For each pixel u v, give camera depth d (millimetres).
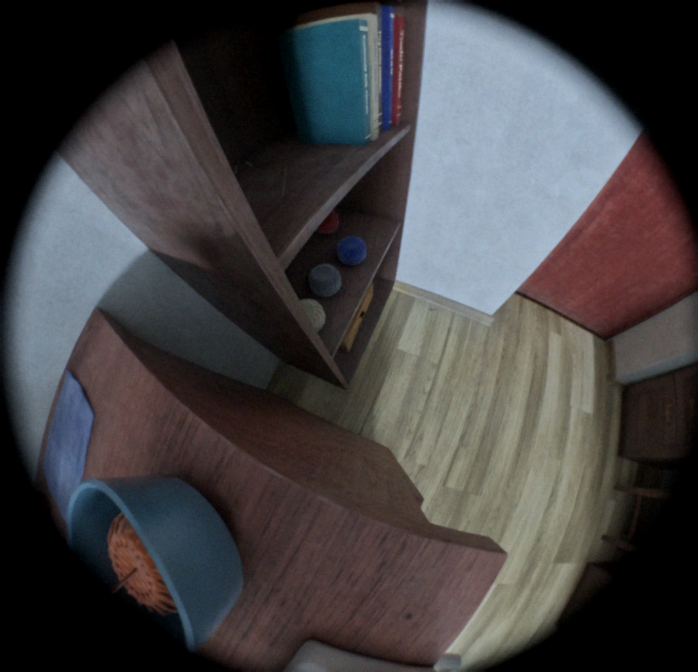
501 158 352
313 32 122
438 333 939
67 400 134
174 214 125
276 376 855
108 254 192
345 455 311
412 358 904
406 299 1013
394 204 593
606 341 846
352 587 83
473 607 68
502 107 248
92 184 110
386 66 203
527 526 576
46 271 110
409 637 62
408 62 222
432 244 713
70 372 148
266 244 151
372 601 78
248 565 88
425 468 733
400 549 93
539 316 940
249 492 109
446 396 834
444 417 803
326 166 261
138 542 51
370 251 599
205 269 219
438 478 713
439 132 365
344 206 675
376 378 882
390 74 217
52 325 134
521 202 421
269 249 157
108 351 156
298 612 74
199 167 75
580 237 554
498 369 857
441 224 619
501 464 704
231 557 74
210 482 111
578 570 405
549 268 763
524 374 837
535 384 814
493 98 240
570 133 211
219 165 84
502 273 668
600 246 520
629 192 300
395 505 166
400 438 786
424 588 79
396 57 200
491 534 591
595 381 775
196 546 60
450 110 305
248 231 128
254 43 156
